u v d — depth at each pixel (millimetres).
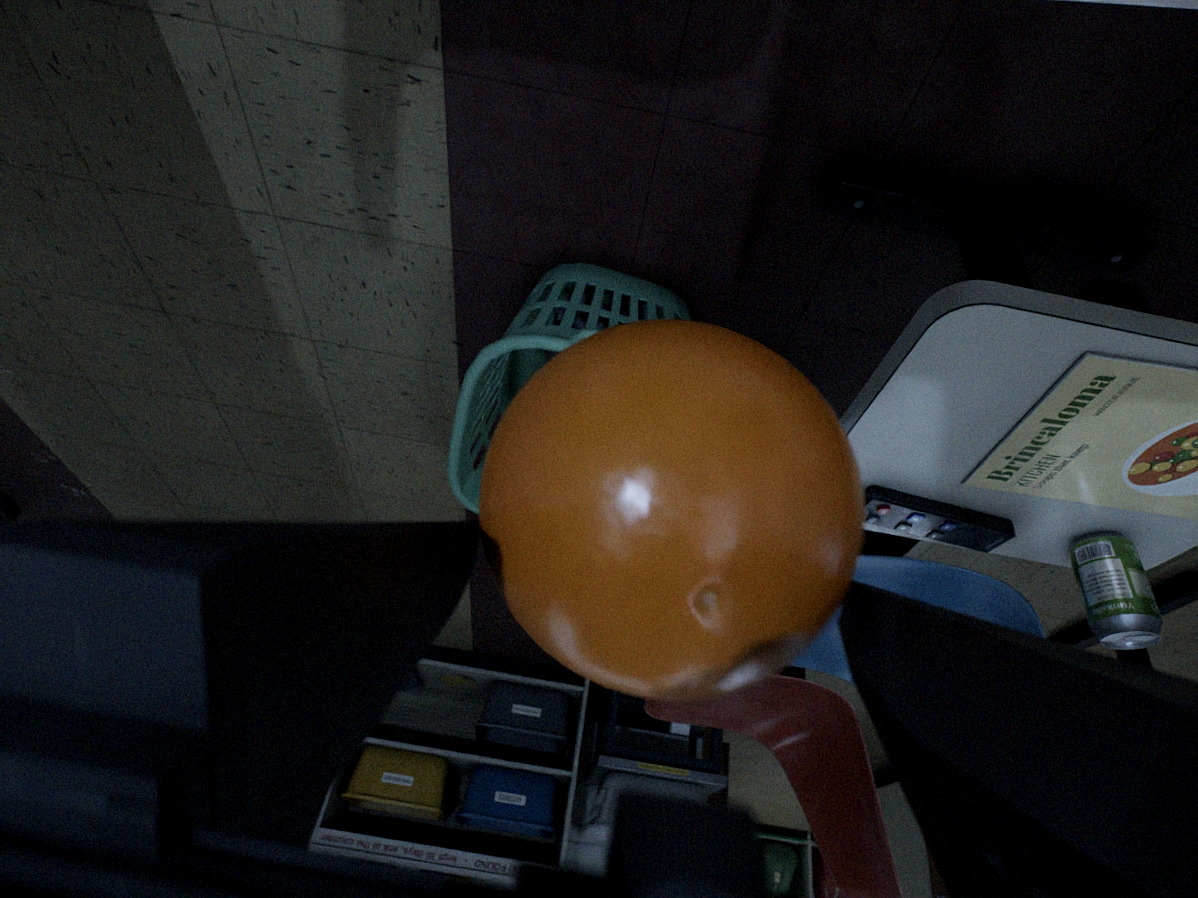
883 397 646
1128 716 69
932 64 815
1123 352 562
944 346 584
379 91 938
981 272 873
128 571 64
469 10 837
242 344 1435
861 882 1378
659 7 805
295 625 82
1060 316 543
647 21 820
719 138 928
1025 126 858
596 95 903
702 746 3237
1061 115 841
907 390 634
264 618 76
